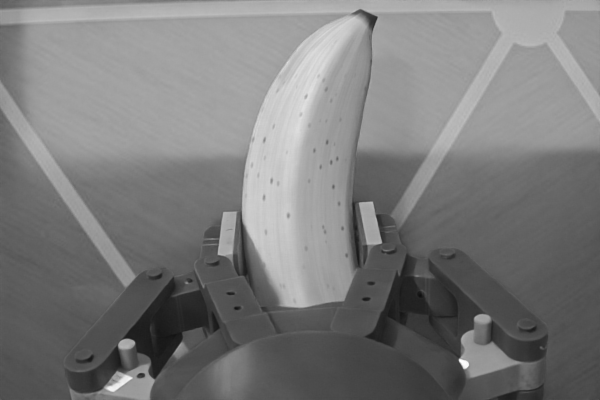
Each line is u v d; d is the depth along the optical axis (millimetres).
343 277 321
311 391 184
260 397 185
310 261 315
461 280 271
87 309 349
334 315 244
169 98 350
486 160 354
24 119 348
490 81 353
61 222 349
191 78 350
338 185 323
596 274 355
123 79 349
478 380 239
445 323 286
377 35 352
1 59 348
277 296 318
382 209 353
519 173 354
